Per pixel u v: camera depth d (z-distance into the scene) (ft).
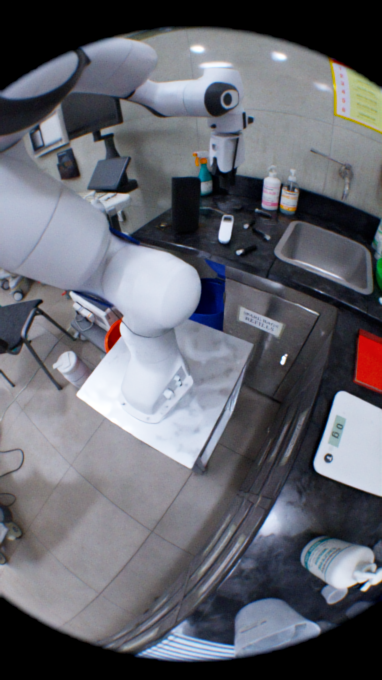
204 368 2.059
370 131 1.196
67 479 3.415
